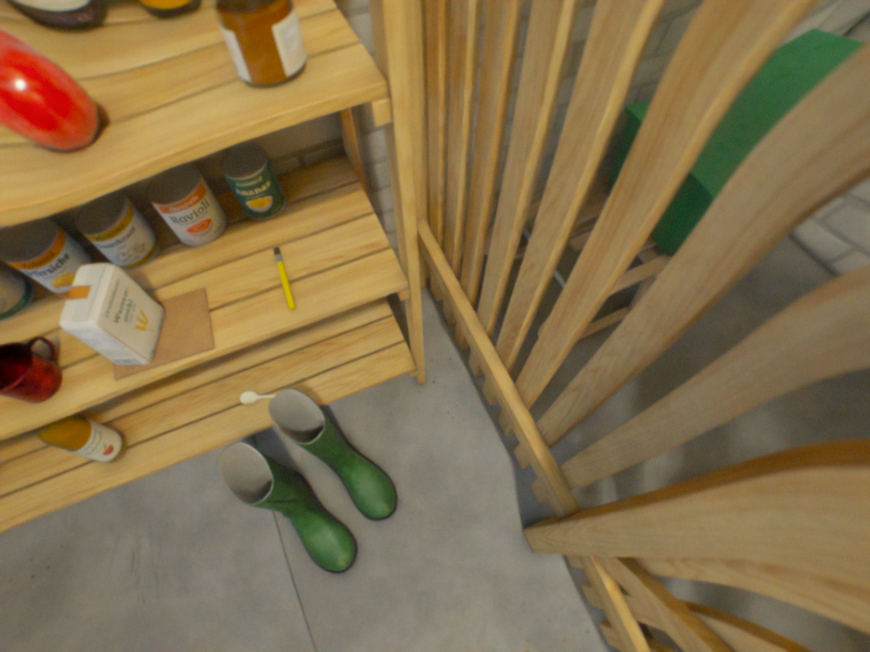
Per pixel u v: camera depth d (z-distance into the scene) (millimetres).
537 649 1010
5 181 412
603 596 808
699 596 1036
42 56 386
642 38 321
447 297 1077
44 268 731
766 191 267
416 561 1106
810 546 269
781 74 1060
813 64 1060
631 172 383
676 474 1164
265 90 450
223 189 903
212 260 828
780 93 1036
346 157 924
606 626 928
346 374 1172
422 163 975
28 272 732
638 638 737
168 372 744
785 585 384
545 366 737
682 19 954
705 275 346
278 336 1227
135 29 515
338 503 1171
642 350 469
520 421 900
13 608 1098
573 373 1295
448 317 1288
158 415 1145
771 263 1428
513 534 1123
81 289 618
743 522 312
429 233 1106
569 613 1040
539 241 596
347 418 1266
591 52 364
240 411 1142
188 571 1111
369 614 1060
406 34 700
